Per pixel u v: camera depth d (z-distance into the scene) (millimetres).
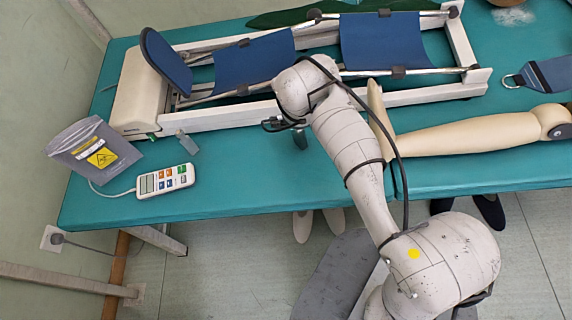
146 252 1559
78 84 1395
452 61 1003
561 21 1002
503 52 987
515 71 952
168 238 1368
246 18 1245
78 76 1400
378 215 401
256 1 1367
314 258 1419
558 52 957
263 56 1016
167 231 1589
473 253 360
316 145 952
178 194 955
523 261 1288
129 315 1442
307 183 903
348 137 452
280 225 1509
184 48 1096
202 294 1430
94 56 1513
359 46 964
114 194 991
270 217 1534
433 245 368
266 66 1002
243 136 1008
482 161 851
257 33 1071
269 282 1406
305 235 1438
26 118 1141
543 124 785
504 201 1397
